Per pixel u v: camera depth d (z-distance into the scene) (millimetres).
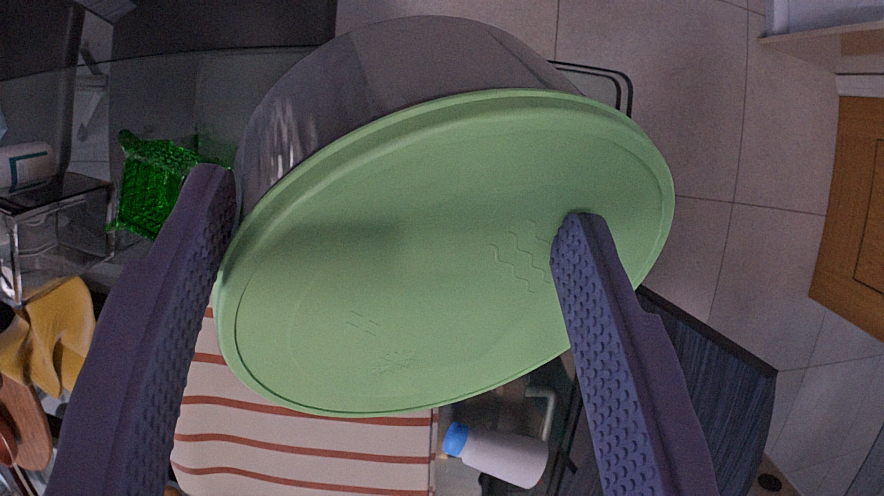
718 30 1123
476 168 119
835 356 1437
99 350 70
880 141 996
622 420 99
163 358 81
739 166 1223
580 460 1110
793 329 1379
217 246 119
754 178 1235
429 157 110
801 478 1617
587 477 706
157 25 629
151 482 67
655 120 1181
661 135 1191
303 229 112
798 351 1407
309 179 105
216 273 118
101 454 56
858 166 1105
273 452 502
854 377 1484
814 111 1191
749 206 1255
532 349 223
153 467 69
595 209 151
